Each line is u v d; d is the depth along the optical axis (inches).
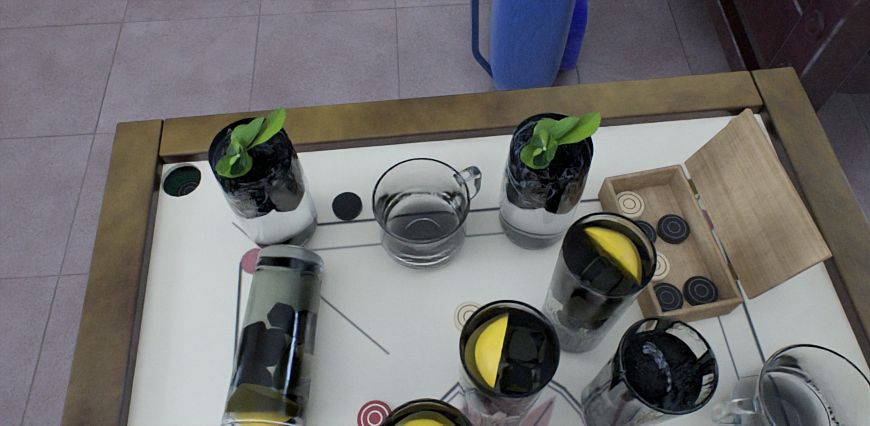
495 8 44.63
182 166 26.69
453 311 23.18
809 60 32.80
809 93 34.88
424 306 23.28
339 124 26.59
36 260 45.45
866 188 47.50
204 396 21.79
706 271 23.61
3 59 54.85
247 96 52.51
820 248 19.48
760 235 21.40
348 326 22.95
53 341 42.50
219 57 54.64
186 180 27.52
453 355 22.38
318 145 26.35
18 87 53.30
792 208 20.35
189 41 55.60
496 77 49.93
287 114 26.88
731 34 42.38
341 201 25.13
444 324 22.94
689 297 22.80
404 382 21.94
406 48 54.87
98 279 23.29
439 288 23.62
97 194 48.07
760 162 21.45
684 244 24.17
